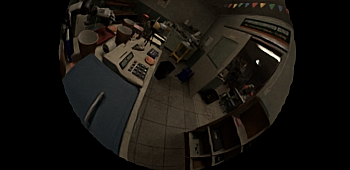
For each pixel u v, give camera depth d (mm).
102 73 177
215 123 695
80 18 608
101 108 105
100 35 348
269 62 1862
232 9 1933
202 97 2103
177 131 894
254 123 376
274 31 653
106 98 136
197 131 859
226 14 2519
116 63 270
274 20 644
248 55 3938
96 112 85
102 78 166
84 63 138
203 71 2007
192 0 2896
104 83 162
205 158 367
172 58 2948
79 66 115
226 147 378
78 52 173
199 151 538
